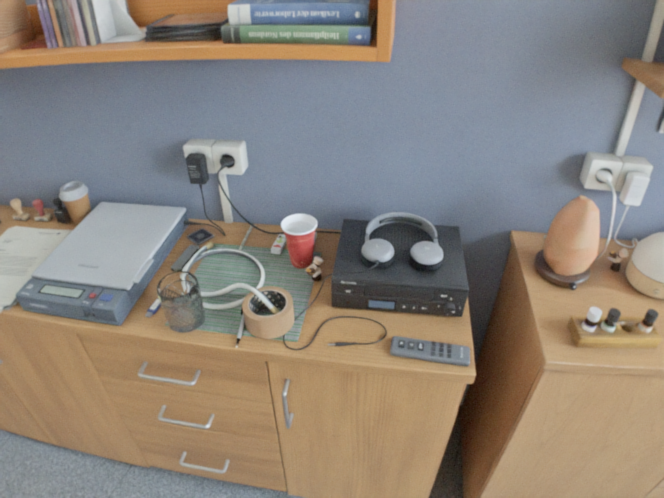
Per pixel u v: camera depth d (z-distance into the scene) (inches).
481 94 36.77
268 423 41.89
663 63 31.82
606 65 33.36
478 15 33.16
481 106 37.37
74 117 44.27
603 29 31.83
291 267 42.32
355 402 37.64
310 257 41.73
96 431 50.12
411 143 40.45
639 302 35.10
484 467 45.14
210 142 42.80
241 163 42.62
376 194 44.14
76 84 42.01
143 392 42.55
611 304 35.09
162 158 45.60
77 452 58.12
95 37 31.87
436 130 39.33
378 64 36.79
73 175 48.73
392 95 38.15
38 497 52.51
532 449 38.37
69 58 31.40
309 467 45.96
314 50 28.67
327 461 44.56
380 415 38.23
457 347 33.53
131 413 45.63
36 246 44.83
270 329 34.75
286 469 47.08
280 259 43.30
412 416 37.63
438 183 42.34
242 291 39.81
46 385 45.83
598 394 32.78
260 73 38.83
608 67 33.42
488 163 40.29
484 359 51.61
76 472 55.73
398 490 46.25
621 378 31.38
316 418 40.04
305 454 44.38
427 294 35.44
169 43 30.99
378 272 36.40
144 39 32.73
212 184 46.52
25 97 43.68
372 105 38.97
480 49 34.65
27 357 43.11
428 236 40.14
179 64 39.40
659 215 40.03
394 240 39.76
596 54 33.04
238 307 38.22
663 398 32.06
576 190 40.24
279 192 45.80
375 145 41.15
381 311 37.61
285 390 36.21
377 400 37.00
